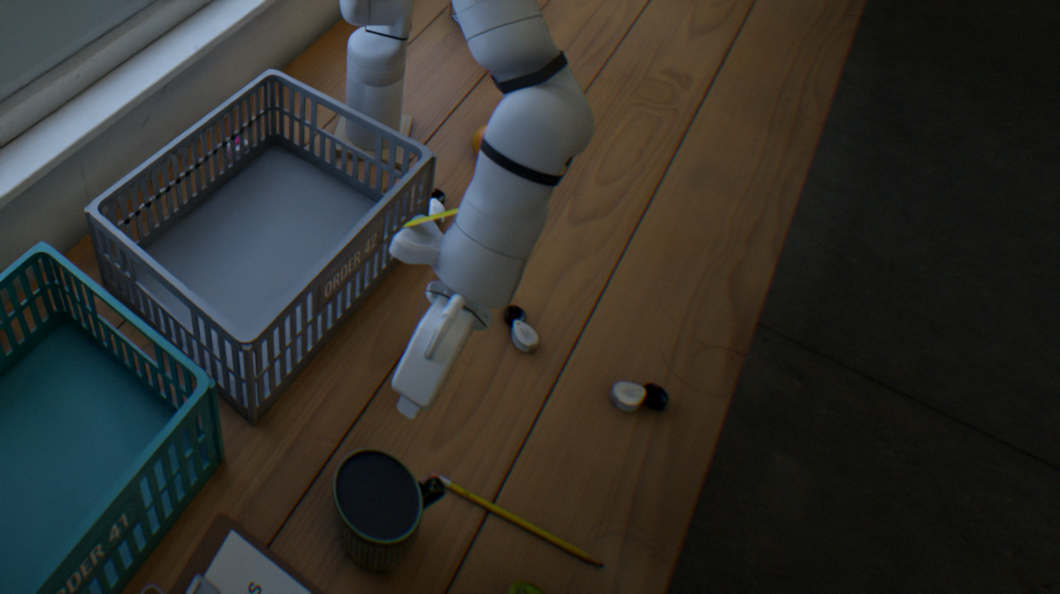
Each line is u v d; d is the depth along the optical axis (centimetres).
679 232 107.0
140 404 94.3
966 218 191.3
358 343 98.4
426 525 80.2
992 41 244.2
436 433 87.9
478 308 71.2
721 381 89.2
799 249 189.3
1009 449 147.7
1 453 91.2
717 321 95.4
